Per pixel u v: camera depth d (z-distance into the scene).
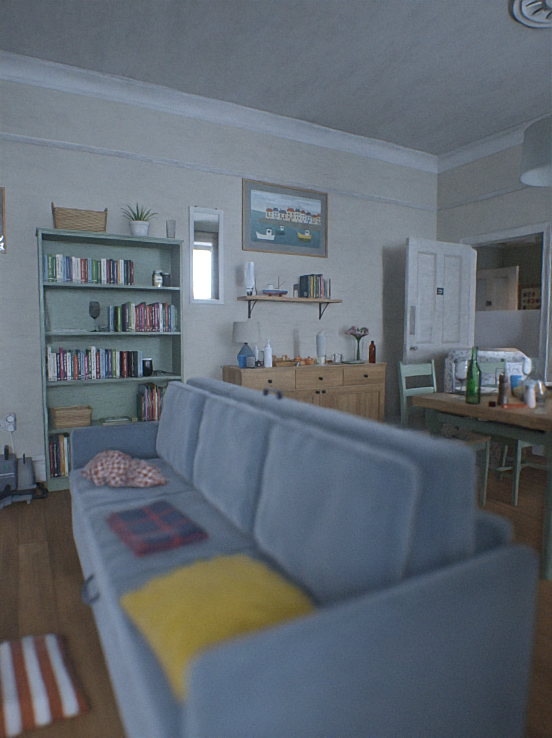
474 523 1.207
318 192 4.442
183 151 3.819
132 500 1.953
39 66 3.206
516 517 2.831
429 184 5.148
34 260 3.359
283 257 4.338
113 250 3.580
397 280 5.022
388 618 0.876
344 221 4.636
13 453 3.243
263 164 4.171
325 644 0.805
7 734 1.229
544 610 1.871
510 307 6.481
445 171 5.092
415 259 4.521
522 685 1.113
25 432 3.414
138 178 3.665
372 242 4.823
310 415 1.528
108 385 3.637
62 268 3.255
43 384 3.189
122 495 1.982
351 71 3.360
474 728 1.028
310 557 1.197
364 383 4.362
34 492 3.153
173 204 3.814
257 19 2.778
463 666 0.989
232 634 0.939
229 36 2.948
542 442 2.114
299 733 0.785
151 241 3.469
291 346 4.450
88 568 1.807
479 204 4.732
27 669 1.385
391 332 5.034
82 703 1.333
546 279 4.135
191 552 1.486
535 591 1.111
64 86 3.344
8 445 3.365
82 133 3.444
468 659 0.995
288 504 1.318
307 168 4.390
